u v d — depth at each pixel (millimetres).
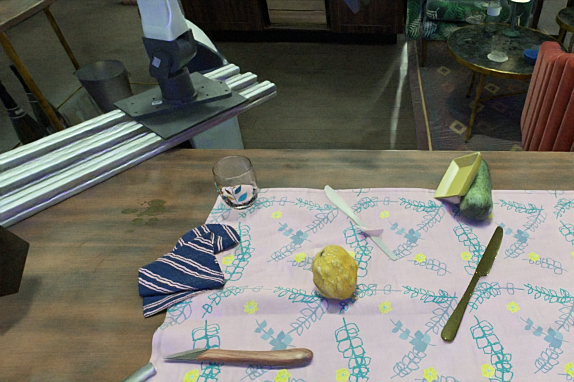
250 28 2881
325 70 2701
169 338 518
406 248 658
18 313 550
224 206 709
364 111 2354
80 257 620
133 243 644
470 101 2476
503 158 842
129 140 817
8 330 532
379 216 707
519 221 711
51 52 2734
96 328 538
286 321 556
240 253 637
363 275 616
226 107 873
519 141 2192
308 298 570
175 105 853
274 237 664
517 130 2268
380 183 771
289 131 2181
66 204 699
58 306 559
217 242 634
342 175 783
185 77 837
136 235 656
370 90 2532
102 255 624
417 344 540
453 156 840
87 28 3038
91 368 501
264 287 587
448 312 575
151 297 571
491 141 2180
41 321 543
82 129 806
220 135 1817
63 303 563
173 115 843
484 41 2067
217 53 1606
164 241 649
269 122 2236
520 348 541
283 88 2509
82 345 521
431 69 2763
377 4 2812
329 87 2539
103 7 3352
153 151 795
